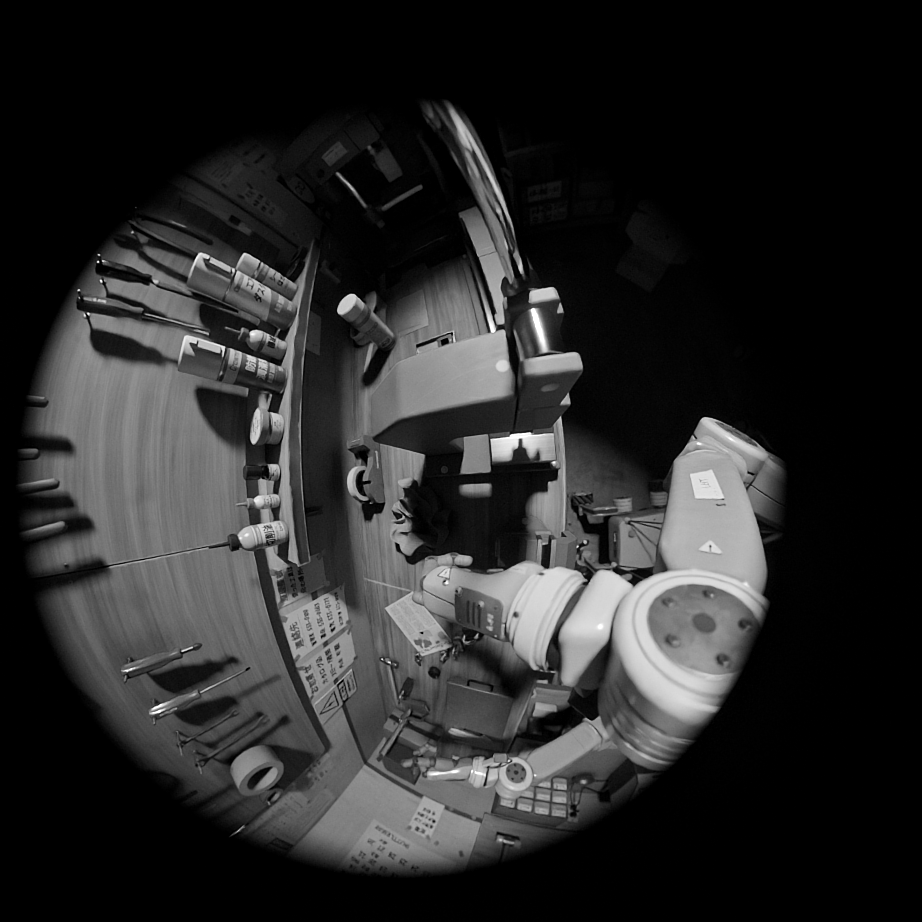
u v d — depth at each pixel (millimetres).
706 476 62
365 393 584
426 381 168
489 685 383
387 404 207
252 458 347
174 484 207
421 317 467
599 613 56
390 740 406
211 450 260
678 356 477
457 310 414
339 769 375
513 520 382
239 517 303
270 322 294
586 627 56
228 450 287
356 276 606
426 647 519
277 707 281
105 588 102
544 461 302
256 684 262
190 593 210
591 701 67
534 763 160
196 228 125
